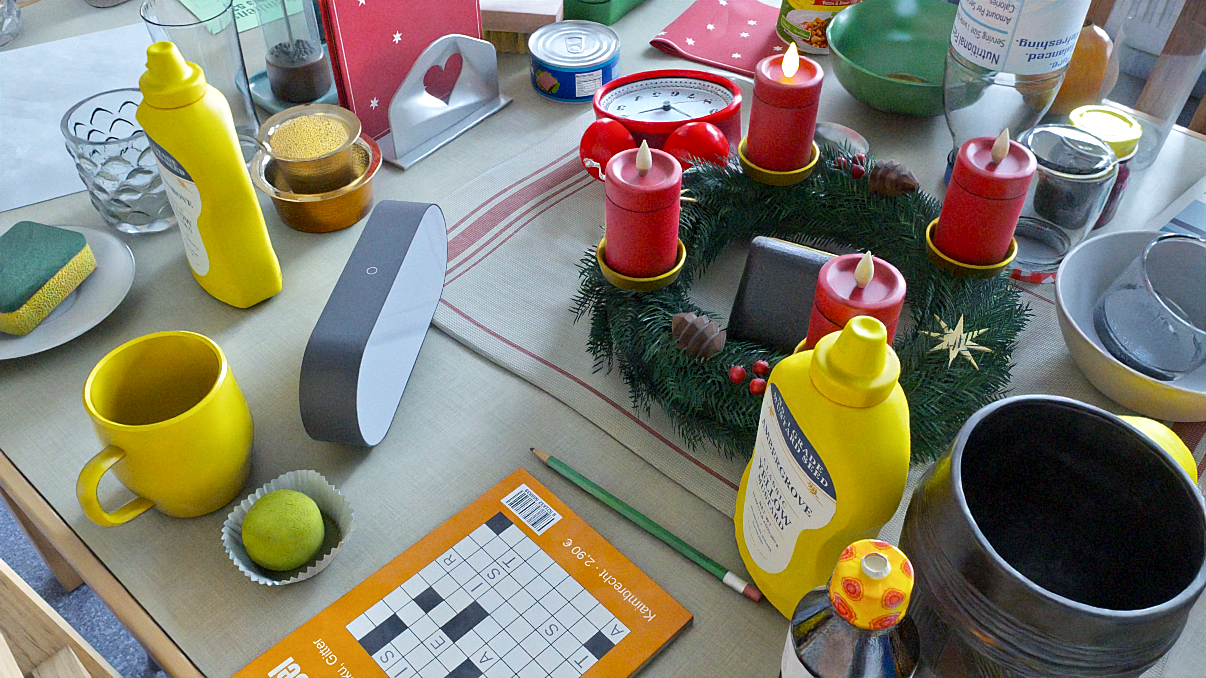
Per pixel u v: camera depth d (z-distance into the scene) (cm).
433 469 66.3
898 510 63.6
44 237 76.1
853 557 40.6
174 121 67.3
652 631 57.3
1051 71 75.8
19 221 84.5
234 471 62.0
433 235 74.0
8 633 46.5
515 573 60.0
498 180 87.8
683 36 103.6
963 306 67.0
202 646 57.6
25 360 73.3
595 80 95.4
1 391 71.2
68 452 67.4
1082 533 52.2
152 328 75.6
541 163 89.5
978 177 64.5
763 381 62.1
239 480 63.4
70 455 67.2
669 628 57.4
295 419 69.3
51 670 48.5
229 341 74.6
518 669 55.7
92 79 99.9
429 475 65.9
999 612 43.1
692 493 64.8
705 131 81.6
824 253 69.4
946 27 98.0
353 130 81.2
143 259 81.1
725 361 63.8
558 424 68.9
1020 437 50.5
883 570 39.9
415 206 72.0
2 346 72.2
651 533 62.3
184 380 65.0
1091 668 43.1
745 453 63.7
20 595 45.9
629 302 69.8
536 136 92.9
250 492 65.0
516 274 79.3
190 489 60.2
